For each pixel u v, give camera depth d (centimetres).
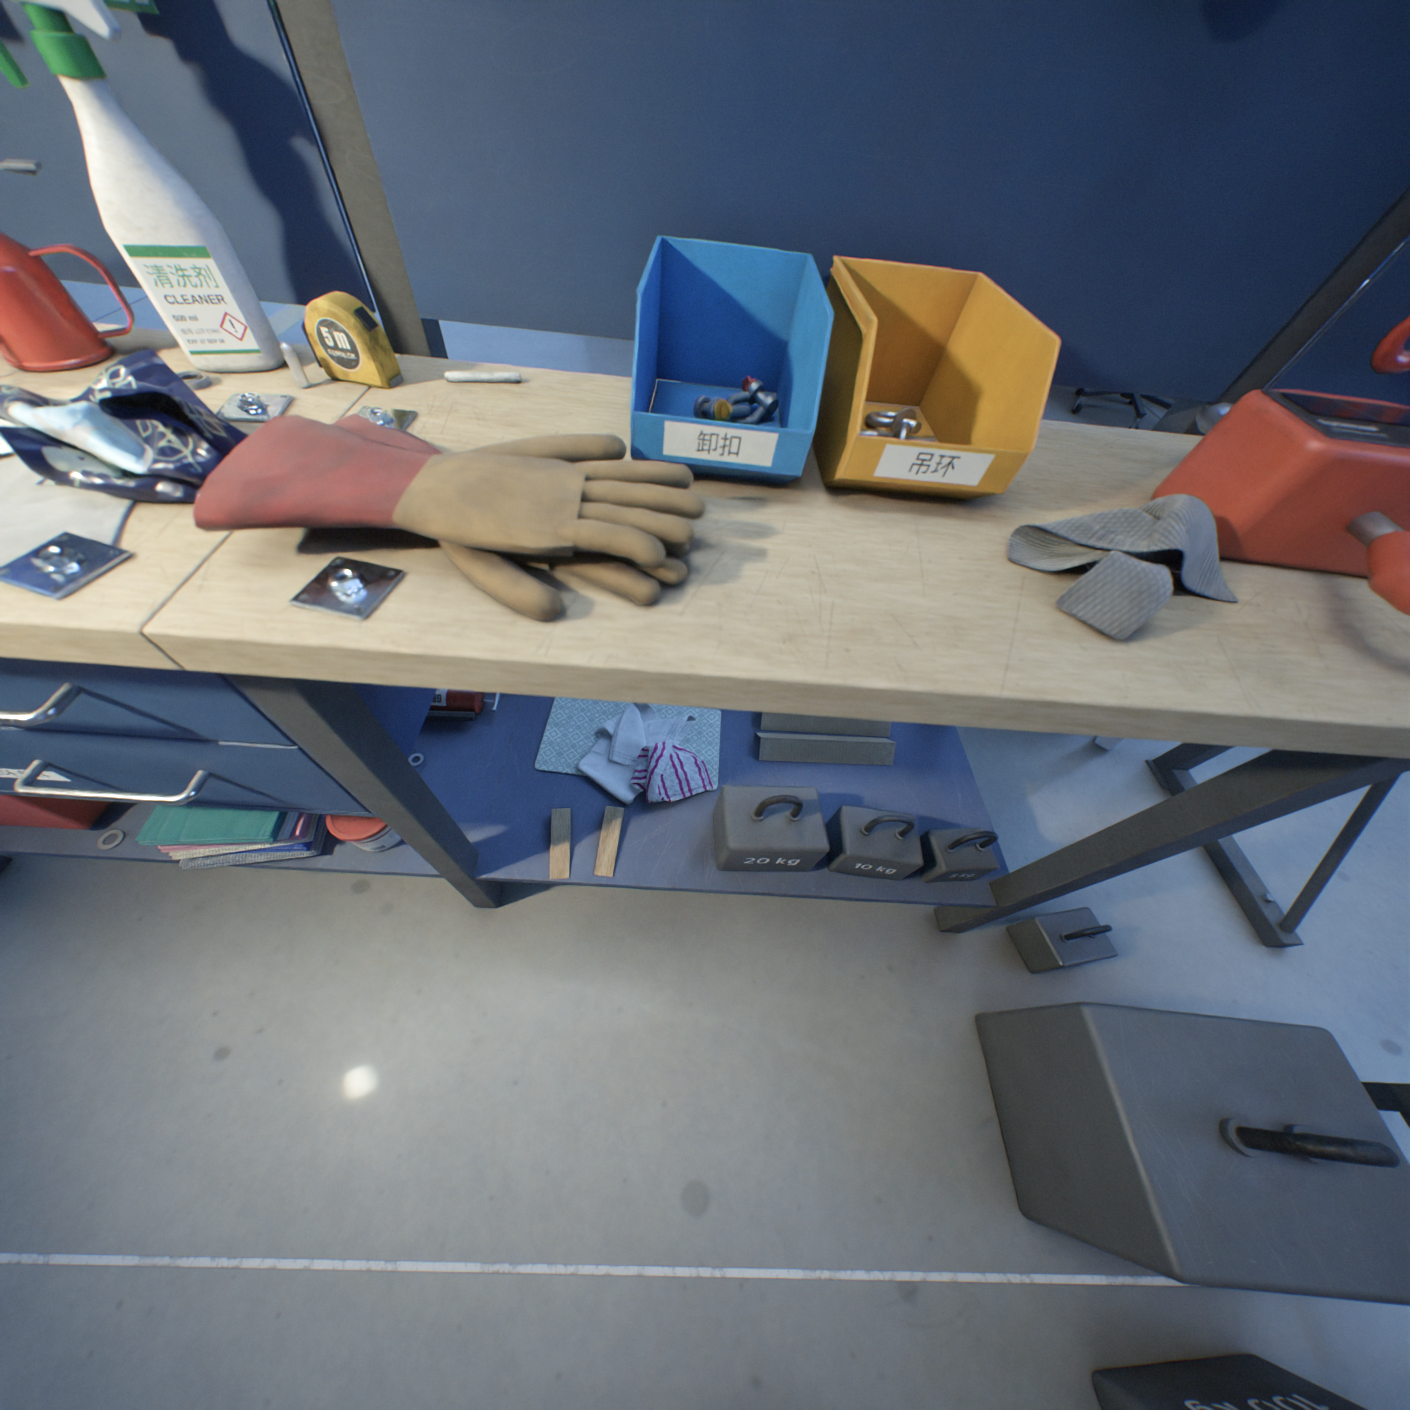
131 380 39.3
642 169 45.2
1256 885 114.2
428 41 39.8
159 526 35.7
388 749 55.0
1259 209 46.0
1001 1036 88.9
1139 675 34.6
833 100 41.6
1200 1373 69.4
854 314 40.5
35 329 45.3
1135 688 33.8
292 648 30.9
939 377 53.9
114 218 40.5
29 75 41.9
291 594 32.8
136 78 41.8
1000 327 44.2
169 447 34.8
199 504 30.8
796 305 50.0
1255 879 115.1
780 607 35.9
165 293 44.3
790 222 47.7
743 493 44.5
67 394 45.4
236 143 44.7
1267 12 37.5
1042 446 55.3
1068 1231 71.7
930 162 44.3
